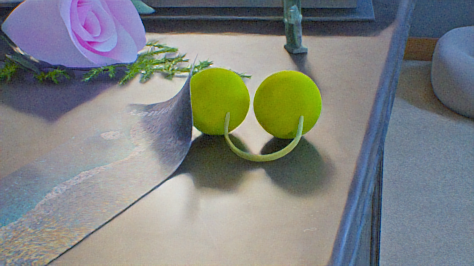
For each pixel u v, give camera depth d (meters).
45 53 0.565
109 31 0.583
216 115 0.467
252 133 0.484
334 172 0.443
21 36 0.567
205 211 0.410
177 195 0.424
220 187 0.430
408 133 3.248
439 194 2.840
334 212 0.408
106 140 0.477
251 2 0.674
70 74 0.557
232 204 0.415
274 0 0.672
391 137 3.219
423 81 3.694
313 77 0.556
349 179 0.436
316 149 0.466
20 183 0.435
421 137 3.216
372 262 0.942
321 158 0.456
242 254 0.377
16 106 0.521
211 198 0.421
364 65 0.573
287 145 0.470
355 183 0.433
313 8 0.673
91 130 0.488
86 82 0.552
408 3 0.705
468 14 3.826
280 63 0.578
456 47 3.467
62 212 0.409
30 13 0.563
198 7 0.678
